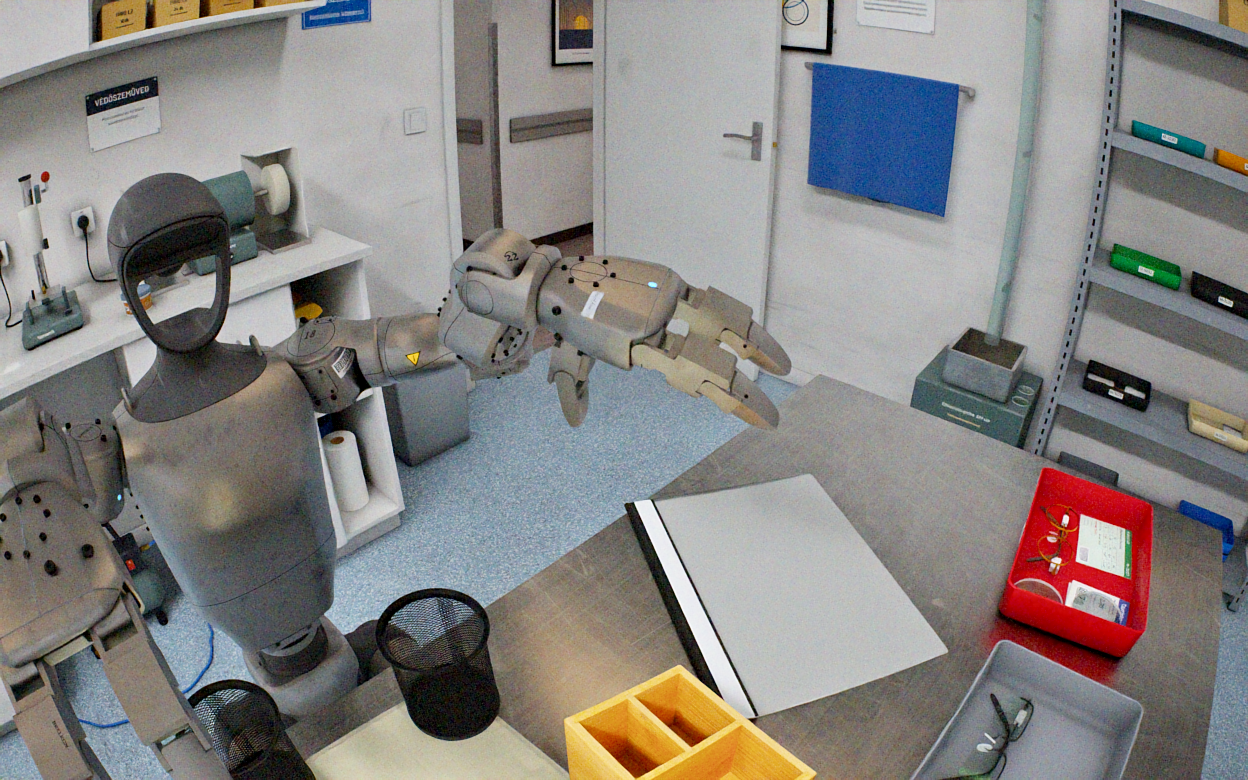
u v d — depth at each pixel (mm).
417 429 2337
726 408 433
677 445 2534
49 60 1027
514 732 510
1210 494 1796
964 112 2060
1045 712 489
